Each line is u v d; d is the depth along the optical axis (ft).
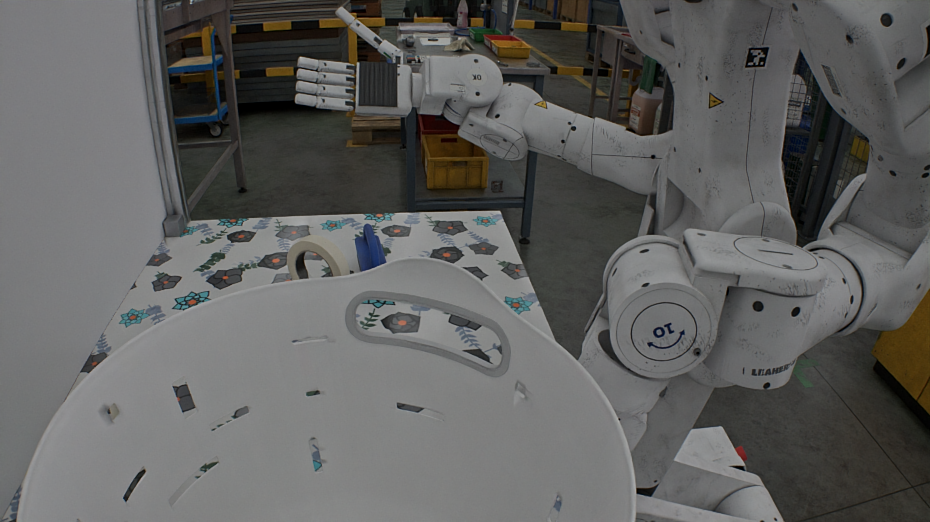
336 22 14.673
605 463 1.134
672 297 1.229
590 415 1.232
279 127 15.047
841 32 1.124
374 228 4.026
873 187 1.616
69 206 2.473
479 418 1.643
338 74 2.652
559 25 15.429
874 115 1.221
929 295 5.510
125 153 3.139
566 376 1.325
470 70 2.649
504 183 9.621
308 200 10.724
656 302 1.242
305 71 2.572
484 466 1.699
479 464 1.712
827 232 1.672
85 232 2.648
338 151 13.278
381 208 10.480
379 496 1.916
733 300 1.255
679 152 2.215
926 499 4.699
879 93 1.151
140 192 3.388
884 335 6.275
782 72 1.795
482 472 1.713
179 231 3.825
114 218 3.007
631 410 1.376
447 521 1.853
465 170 9.156
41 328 2.181
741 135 1.921
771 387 1.269
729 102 1.856
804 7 1.210
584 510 1.212
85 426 1.131
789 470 5.235
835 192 9.860
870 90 1.166
